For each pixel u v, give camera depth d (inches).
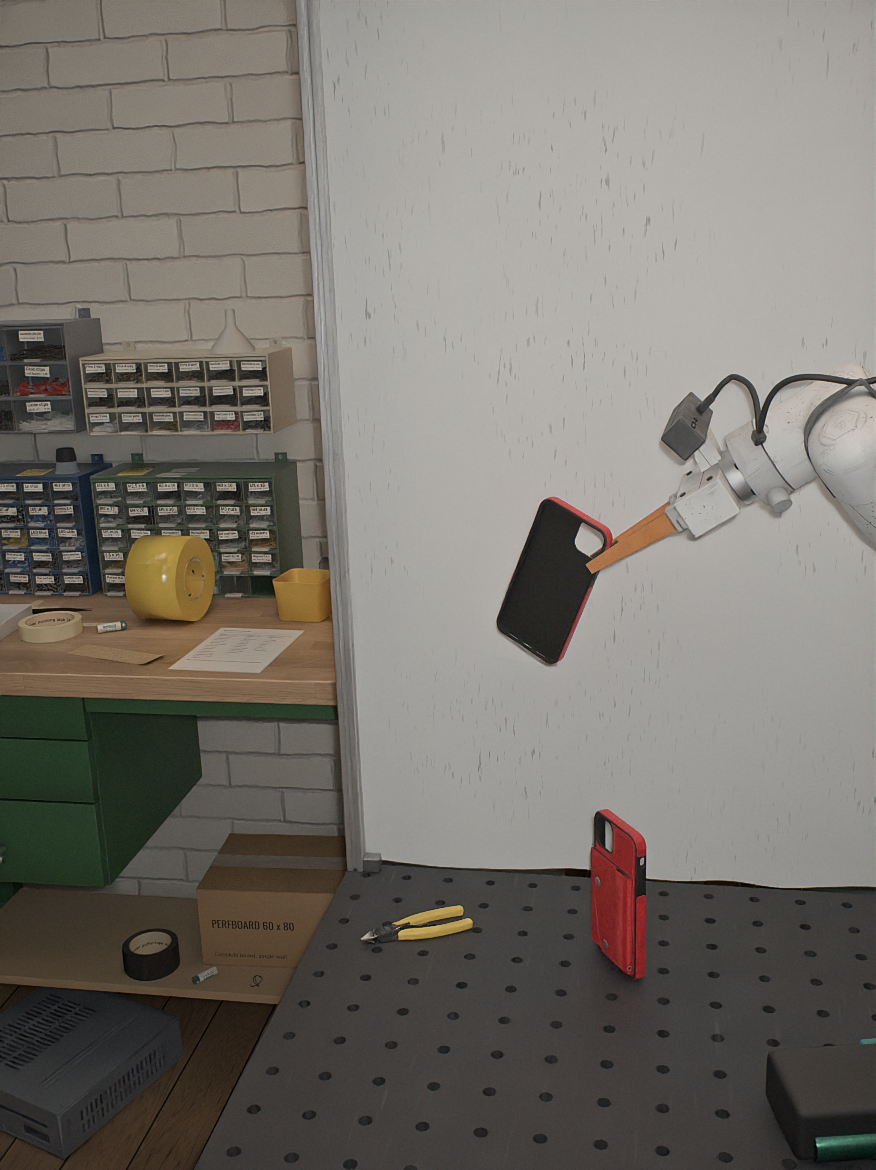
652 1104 41.46
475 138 48.88
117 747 79.08
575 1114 41.12
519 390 51.35
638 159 47.97
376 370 52.17
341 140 49.98
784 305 48.44
